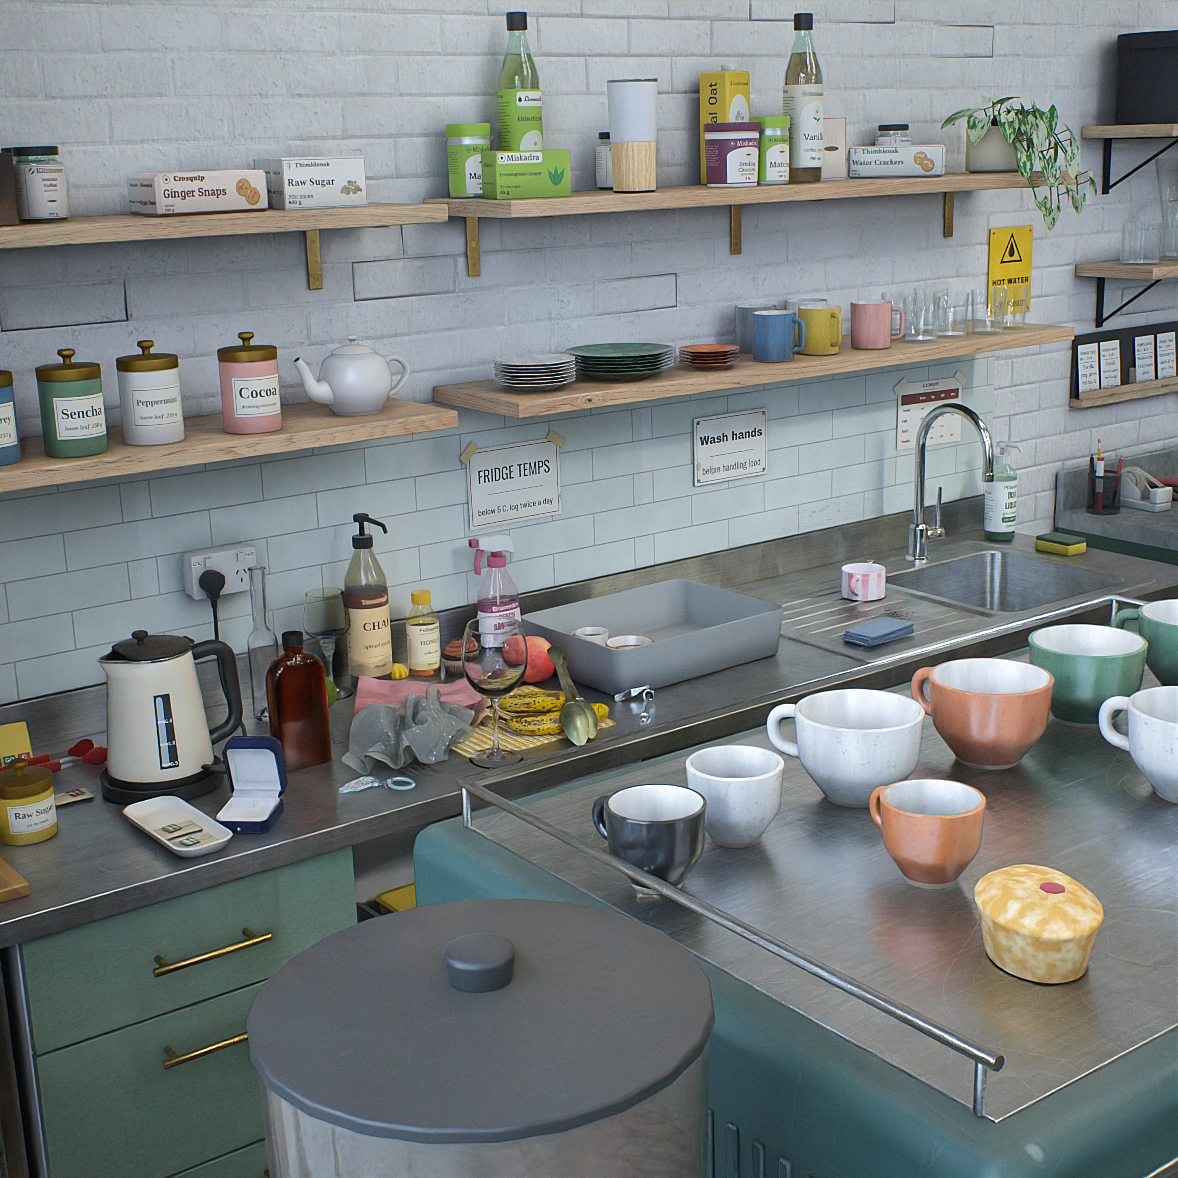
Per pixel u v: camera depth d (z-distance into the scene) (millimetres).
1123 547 4027
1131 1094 785
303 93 2784
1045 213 3375
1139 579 3509
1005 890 895
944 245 3763
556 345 3186
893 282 3692
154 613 2795
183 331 2739
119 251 2652
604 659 2864
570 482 3256
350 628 2920
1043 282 3991
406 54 2885
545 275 3143
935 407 3598
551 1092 646
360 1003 710
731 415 3463
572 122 3111
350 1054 674
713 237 3363
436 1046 674
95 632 2740
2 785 2309
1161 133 3794
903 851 982
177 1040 2297
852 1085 801
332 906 2406
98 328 2655
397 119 2896
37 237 2293
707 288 3380
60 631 2704
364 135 2865
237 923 2318
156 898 2215
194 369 2763
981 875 1010
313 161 2601
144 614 2784
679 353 3368
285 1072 667
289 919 2367
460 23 2933
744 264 3426
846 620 3299
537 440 3188
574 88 3099
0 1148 2125
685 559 3468
